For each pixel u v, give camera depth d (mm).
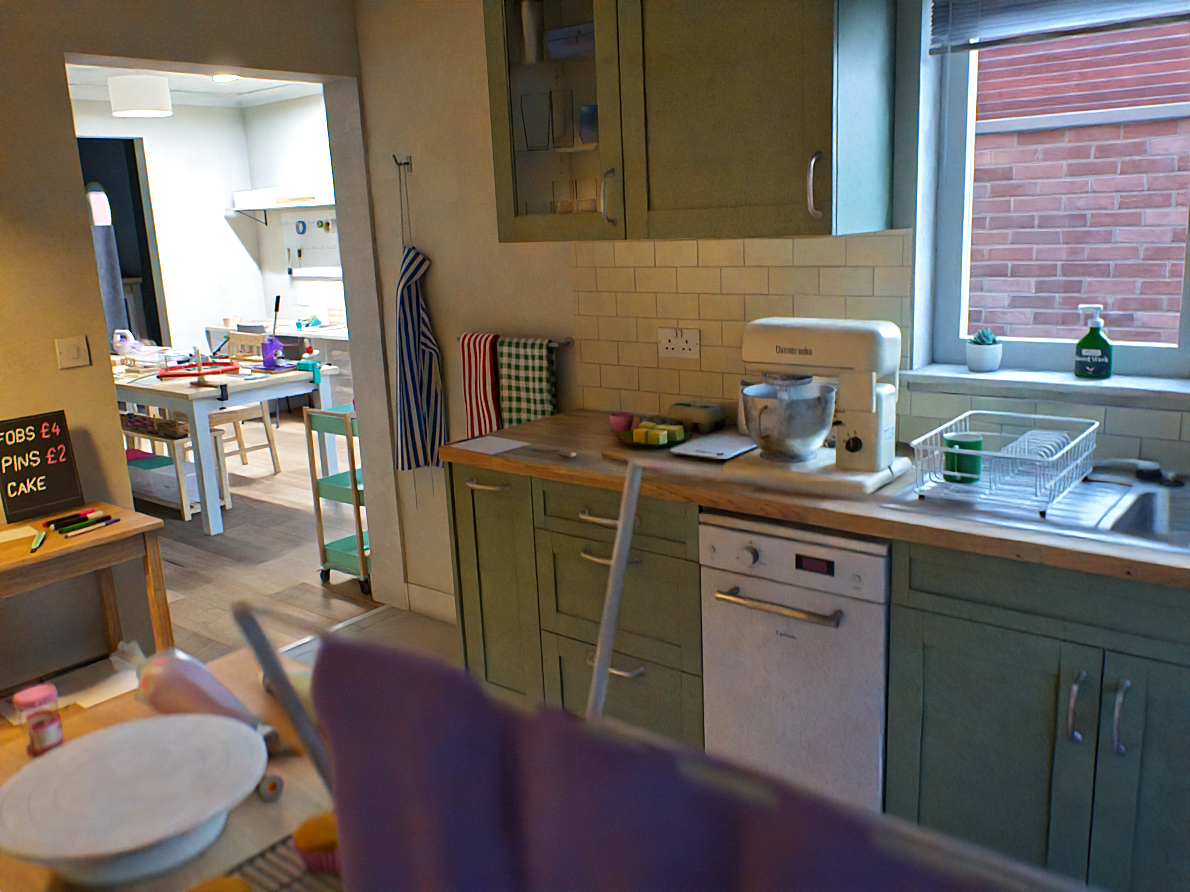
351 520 5284
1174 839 1784
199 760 1116
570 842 468
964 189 2480
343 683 568
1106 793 1836
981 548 1869
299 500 5715
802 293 2662
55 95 2799
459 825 519
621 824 442
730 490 2226
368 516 4061
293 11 3347
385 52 3480
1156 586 1710
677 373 2970
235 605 651
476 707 515
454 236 3451
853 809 793
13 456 2742
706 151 2400
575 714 2696
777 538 2156
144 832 986
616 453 2613
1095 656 1798
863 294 2556
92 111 7475
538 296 3265
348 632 3841
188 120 8058
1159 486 2097
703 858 440
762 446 2294
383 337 3789
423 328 3572
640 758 442
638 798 439
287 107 8021
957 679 1983
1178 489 2070
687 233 2471
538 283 3253
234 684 1461
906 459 2270
